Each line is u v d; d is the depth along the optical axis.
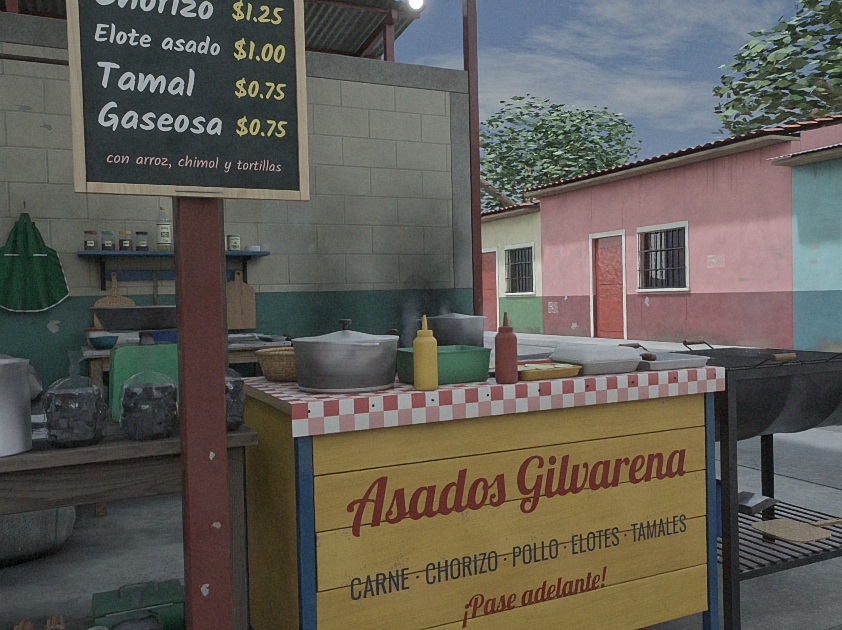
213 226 1.469
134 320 1.862
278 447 1.887
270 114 1.504
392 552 1.823
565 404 2.006
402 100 5.245
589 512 2.078
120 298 4.427
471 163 5.501
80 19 1.354
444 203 5.398
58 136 4.322
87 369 4.401
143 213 4.522
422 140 5.316
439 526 1.877
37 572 3.084
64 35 4.330
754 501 3.030
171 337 4.274
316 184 4.984
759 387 2.397
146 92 1.403
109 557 3.237
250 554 2.224
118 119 1.383
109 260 4.445
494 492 1.945
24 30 4.243
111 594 1.990
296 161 1.528
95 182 1.362
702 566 2.262
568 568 2.049
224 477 1.485
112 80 1.378
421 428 1.852
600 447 2.092
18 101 4.234
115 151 1.381
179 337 1.480
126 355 1.872
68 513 3.338
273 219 4.863
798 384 2.475
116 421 1.864
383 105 5.184
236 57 1.473
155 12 1.408
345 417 1.737
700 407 2.251
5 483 1.494
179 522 3.719
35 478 1.517
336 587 1.762
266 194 1.496
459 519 1.902
